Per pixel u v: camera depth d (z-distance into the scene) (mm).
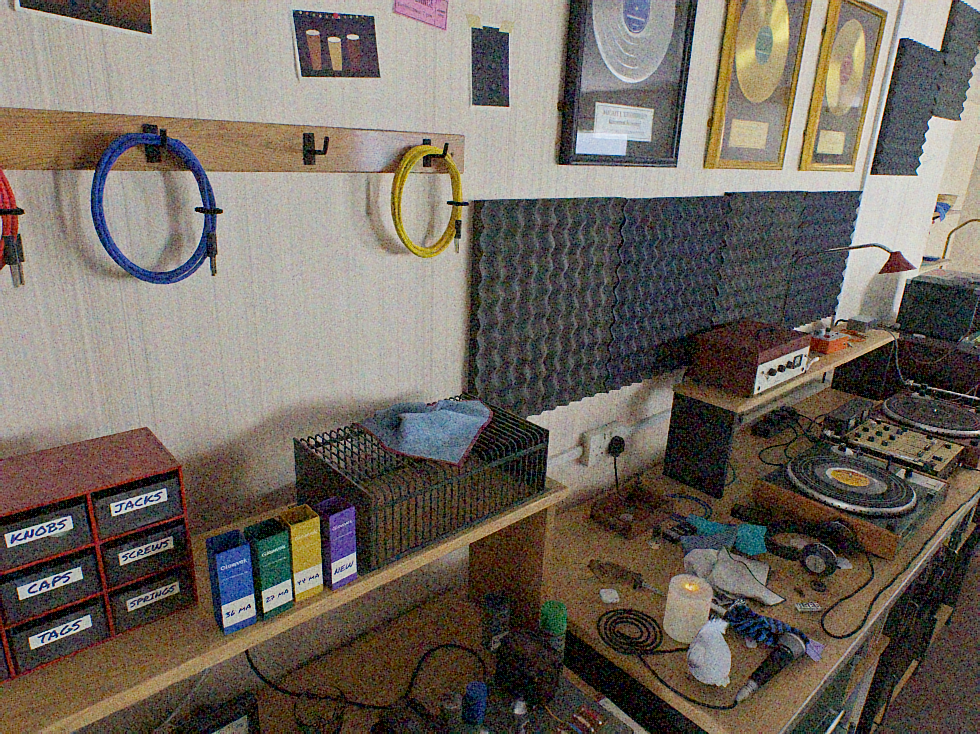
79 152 801
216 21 880
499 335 1390
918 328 2878
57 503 780
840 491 1666
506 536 1314
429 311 1263
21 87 761
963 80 3017
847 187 2476
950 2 2687
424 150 1104
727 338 1843
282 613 835
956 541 2146
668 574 1479
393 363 1237
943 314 2794
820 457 1855
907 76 2549
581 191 1467
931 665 2380
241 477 1086
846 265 2647
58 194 813
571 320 1527
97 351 889
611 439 1763
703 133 1731
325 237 1073
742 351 1750
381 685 1218
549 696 1104
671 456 1908
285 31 944
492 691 1129
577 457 1736
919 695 2243
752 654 1249
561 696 1125
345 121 1043
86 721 688
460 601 1453
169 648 770
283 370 1086
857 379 2665
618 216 1539
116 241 869
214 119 911
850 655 1289
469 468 1235
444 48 1130
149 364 939
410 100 1112
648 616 1334
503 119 1260
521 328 1429
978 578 2899
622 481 1928
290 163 982
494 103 1231
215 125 897
